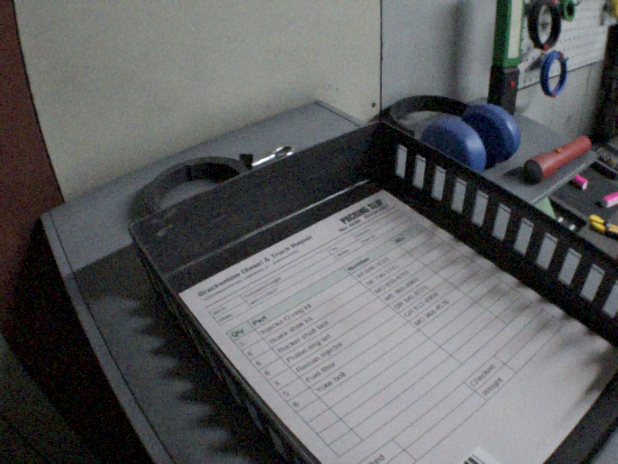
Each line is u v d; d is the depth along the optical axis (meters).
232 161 0.518
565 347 0.334
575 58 1.039
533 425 0.287
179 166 0.515
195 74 0.545
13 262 0.505
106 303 0.395
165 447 0.294
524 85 0.947
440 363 0.336
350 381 0.329
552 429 0.282
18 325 0.546
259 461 0.288
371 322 0.368
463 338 0.351
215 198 0.408
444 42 0.767
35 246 0.518
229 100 0.592
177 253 0.410
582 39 1.021
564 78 0.951
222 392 0.329
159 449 0.293
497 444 0.280
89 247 0.451
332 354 0.347
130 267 0.428
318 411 0.312
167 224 0.390
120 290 0.406
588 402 0.293
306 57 0.626
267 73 0.605
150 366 0.346
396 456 0.282
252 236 0.448
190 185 0.523
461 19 0.762
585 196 1.189
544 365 0.324
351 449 0.289
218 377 0.322
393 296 0.387
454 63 0.809
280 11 0.565
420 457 0.280
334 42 0.640
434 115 0.842
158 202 0.492
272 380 0.331
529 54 0.903
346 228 0.448
